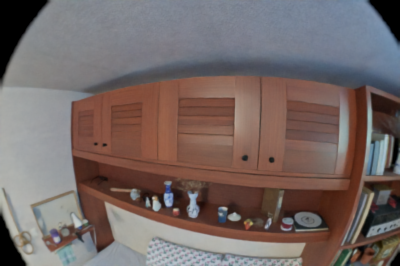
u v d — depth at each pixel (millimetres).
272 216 850
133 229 1425
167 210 970
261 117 668
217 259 1061
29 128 660
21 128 577
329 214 713
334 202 688
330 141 586
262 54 615
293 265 884
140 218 1363
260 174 699
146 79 1058
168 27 427
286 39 445
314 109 597
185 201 1123
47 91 784
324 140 596
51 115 876
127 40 475
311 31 346
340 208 605
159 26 415
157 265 1094
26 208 571
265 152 680
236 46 570
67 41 334
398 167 401
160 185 1222
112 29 373
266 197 926
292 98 618
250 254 1090
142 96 828
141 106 840
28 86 554
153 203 958
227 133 721
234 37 496
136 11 309
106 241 1444
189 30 456
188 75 1008
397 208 400
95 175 1405
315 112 594
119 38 446
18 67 273
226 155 733
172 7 318
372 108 643
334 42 353
